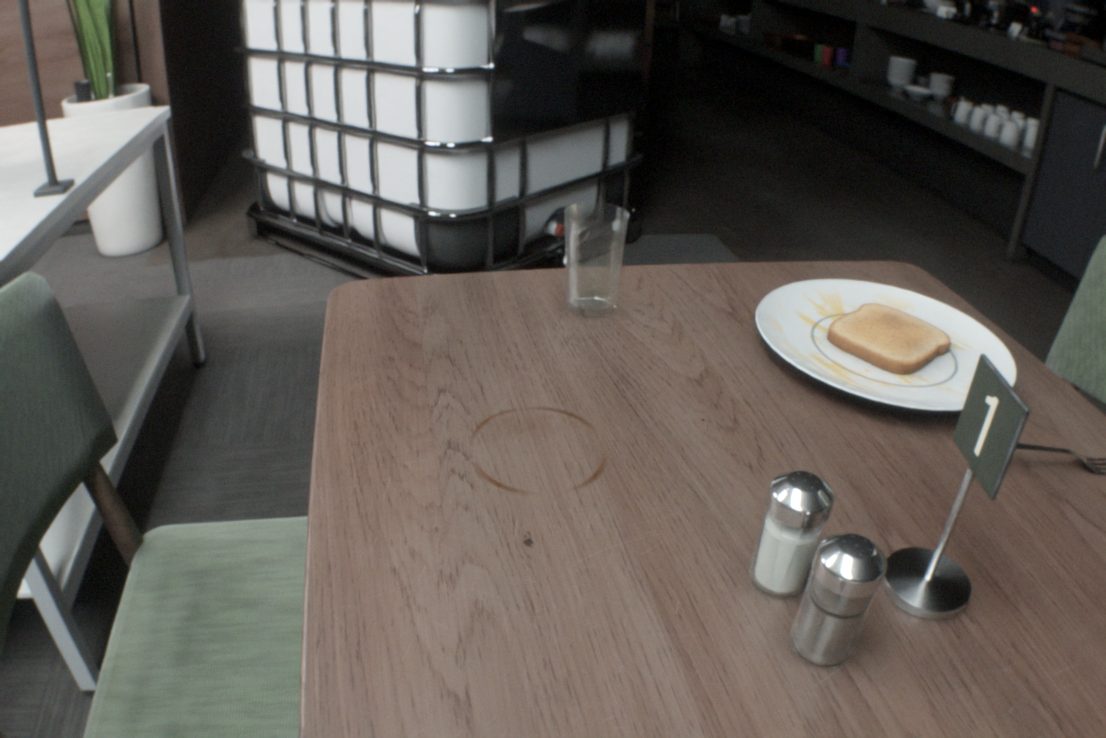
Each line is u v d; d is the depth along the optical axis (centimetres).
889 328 78.2
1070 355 106.7
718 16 657.9
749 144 448.0
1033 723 41.2
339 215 266.7
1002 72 350.9
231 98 410.9
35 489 72.3
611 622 48.5
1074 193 273.5
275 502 170.1
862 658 46.0
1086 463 62.1
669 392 71.1
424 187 229.1
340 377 71.5
